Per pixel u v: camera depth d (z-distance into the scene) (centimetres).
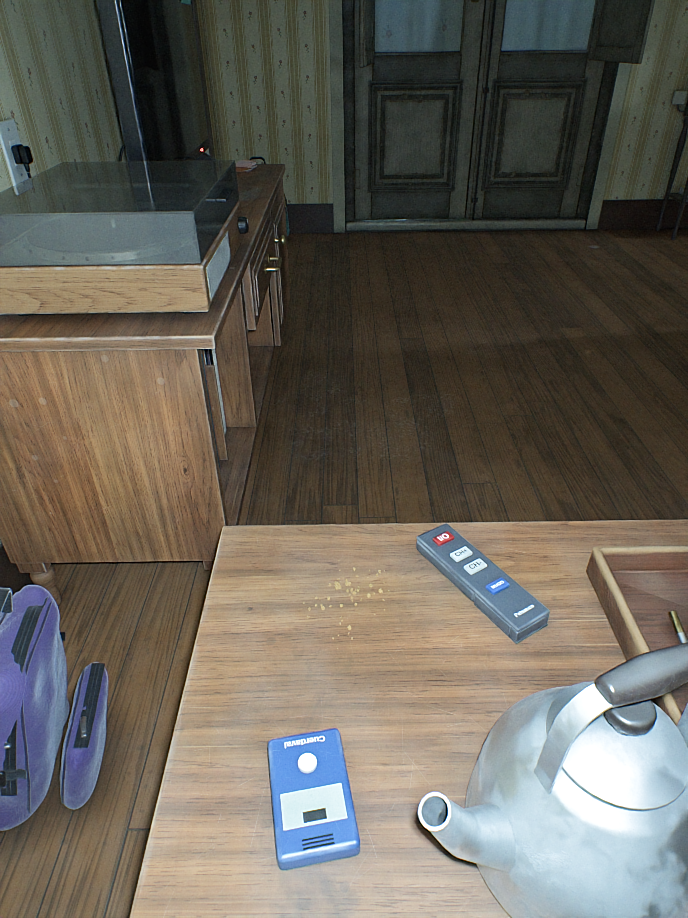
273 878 46.6
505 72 318.6
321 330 242.8
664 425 182.5
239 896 45.6
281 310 193.1
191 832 49.3
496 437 178.1
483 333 238.8
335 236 352.7
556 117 330.6
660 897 38.0
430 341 233.2
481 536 77.6
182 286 92.4
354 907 45.0
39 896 84.6
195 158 177.5
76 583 132.6
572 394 198.5
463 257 318.0
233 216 116.7
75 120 155.6
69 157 151.9
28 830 91.7
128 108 127.3
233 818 50.2
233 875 46.8
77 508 110.2
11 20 126.0
